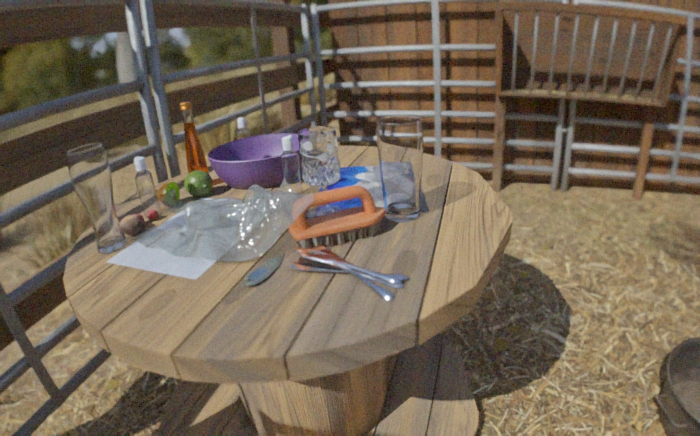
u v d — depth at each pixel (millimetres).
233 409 1008
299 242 619
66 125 1018
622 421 855
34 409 995
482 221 667
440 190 813
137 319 475
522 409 967
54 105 859
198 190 858
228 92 1826
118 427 973
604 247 1685
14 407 988
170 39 23887
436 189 820
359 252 604
